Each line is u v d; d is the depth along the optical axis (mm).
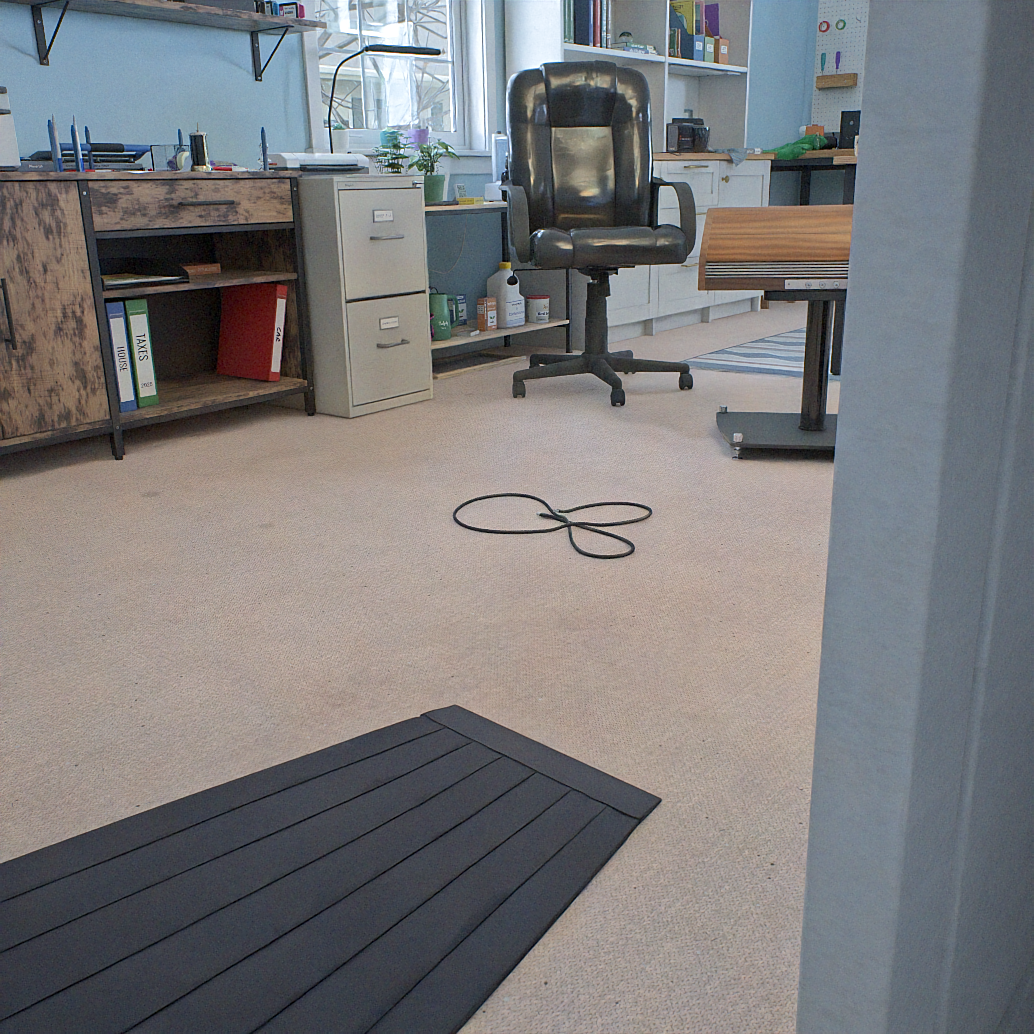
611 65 3652
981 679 425
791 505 2328
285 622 1766
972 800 443
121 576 1994
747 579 1907
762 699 1469
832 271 2614
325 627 1742
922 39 300
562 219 3708
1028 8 311
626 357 3869
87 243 2676
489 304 4114
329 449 2919
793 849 1142
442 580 1936
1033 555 453
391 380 3393
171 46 3257
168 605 1850
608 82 3640
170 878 1111
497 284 4144
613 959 988
